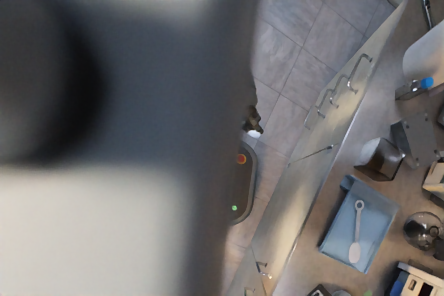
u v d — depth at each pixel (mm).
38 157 80
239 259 1493
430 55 581
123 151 91
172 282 103
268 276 744
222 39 102
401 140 659
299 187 904
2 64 51
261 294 760
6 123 58
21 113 60
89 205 89
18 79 55
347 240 656
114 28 86
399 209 720
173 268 102
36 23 58
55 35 64
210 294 120
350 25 1542
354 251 663
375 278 721
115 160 90
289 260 633
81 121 84
